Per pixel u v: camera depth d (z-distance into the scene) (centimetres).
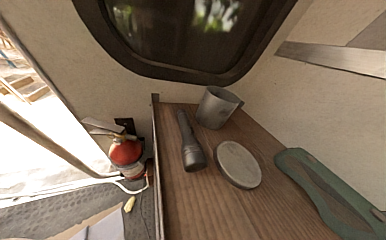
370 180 18.8
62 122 186.1
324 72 23.2
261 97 36.5
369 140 18.8
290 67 28.7
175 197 13.3
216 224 12.3
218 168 17.9
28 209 51.1
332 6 21.9
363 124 19.2
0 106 16.3
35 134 21.3
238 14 27.2
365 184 19.3
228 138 25.6
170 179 14.8
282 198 17.1
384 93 17.4
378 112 17.9
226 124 30.5
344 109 21.0
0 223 46.2
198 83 31.1
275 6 24.2
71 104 24.5
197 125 26.4
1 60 277.0
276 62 31.8
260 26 27.5
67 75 20.2
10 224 46.7
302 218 15.5
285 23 26.1
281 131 31.3
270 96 33.8
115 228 53.4
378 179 18.2
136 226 56.2
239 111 40.7
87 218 53.9
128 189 67.6
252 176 17.2
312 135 25.3
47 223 49.5
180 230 11.1
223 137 25.4
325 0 22.7
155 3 22.6
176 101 34.2
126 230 54.2
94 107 26.8
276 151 26.7
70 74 20.2
